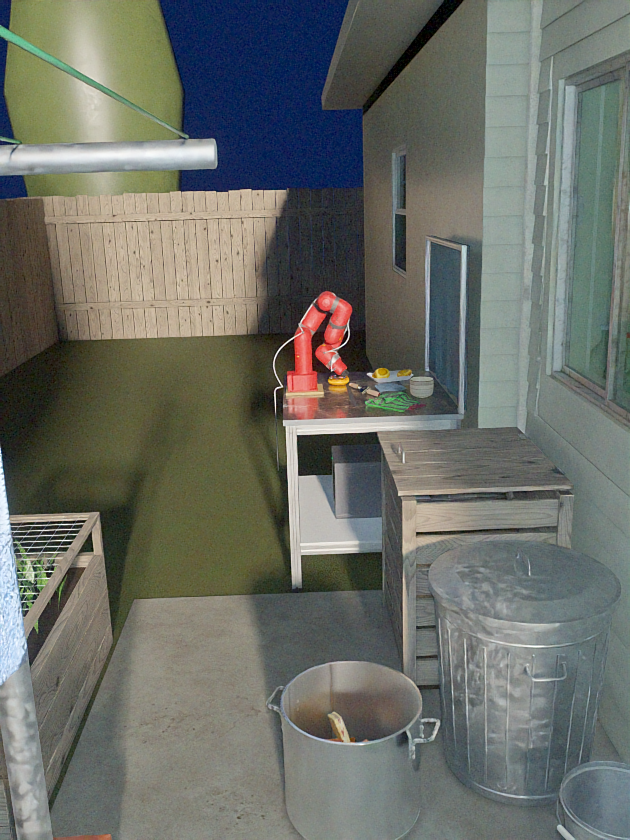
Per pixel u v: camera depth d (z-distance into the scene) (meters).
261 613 3.462
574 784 2.115
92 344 10.519
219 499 4.803
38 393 7.883
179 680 2.998
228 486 5.015
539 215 3.138
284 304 10.816
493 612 2.170
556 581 2.270
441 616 2.339
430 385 3.696
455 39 3.625
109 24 12.137
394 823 2.168
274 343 10.168
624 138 2.391
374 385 3.989
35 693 2.335
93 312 10.786
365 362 8.582
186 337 10.823
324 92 7.886
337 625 3.346
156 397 7.569
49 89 12.129
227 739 2.662
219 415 6.667
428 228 4.535
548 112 2.969
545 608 2.160
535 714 2.223
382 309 7.119
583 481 2.734
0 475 0.355
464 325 3.335
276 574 3.825
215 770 2.520
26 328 9.589
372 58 5.499
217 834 2.266
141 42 12.486
